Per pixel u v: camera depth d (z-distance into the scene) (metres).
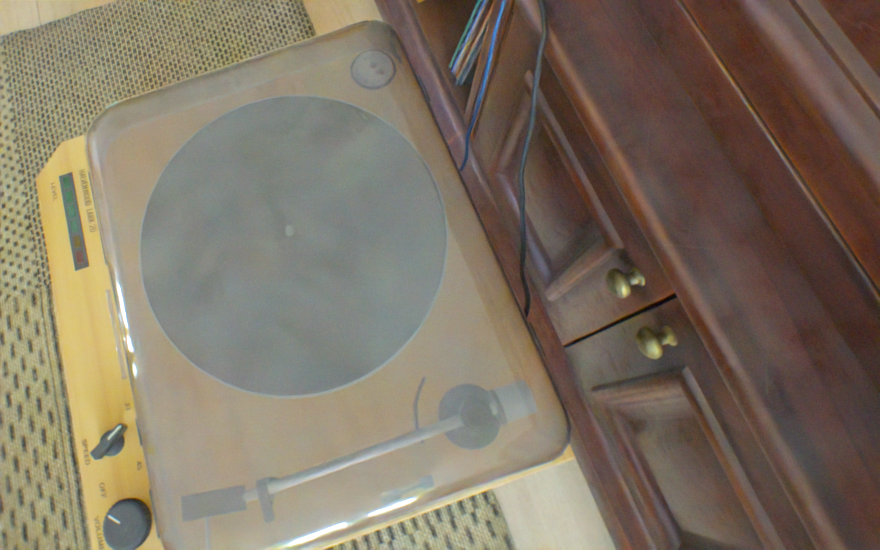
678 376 0.610
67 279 0.605
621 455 0.828
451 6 1.197
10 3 1.444
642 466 0.808
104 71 1.345
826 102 0.413
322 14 1.358
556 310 0.923
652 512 0.796
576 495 0.982
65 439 1.074
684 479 0.687
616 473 0.904
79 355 0.577
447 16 1.190
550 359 0.990
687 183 0.556
